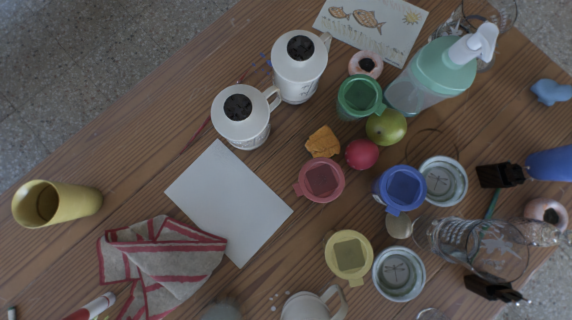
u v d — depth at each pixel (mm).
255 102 352
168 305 406
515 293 364
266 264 431
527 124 465
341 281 428
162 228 417
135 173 451
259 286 426
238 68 479
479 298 425
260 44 485
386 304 423
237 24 806
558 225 417
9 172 1191
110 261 428
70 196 368
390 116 397
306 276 429
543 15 1307
